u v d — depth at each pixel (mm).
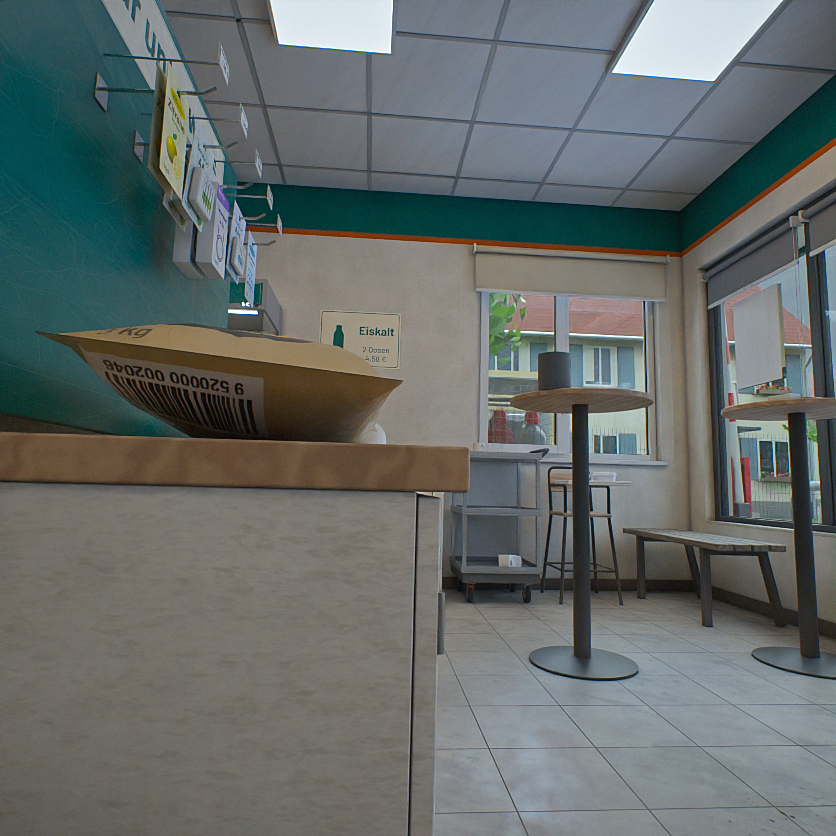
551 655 2344
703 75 2926
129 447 409
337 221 4188
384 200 4238
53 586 397
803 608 2414
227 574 408
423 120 3411
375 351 4092
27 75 535
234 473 413
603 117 3340
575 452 2412
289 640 406
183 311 991
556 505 4066
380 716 405
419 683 411
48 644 393
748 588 3477
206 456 413
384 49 2807
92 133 658
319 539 416
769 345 3494
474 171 3949
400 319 4136
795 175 3207
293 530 415
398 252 4198
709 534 3541
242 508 414
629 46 2747
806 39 2730
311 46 2800
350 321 4103
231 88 3176
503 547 3999
